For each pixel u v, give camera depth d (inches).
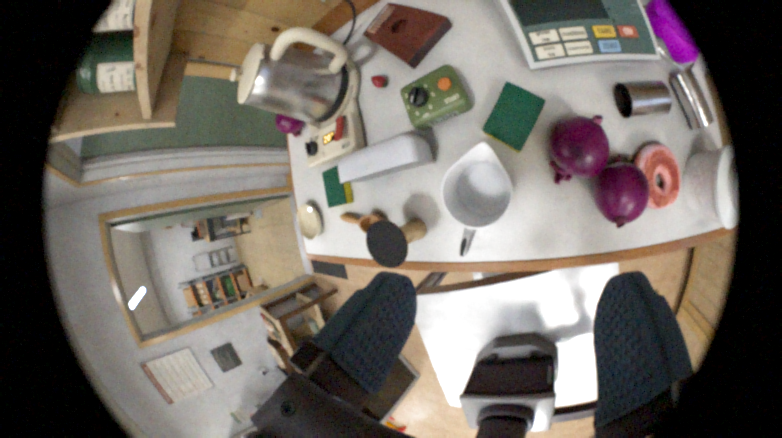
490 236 10.51
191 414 22.65
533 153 8.53
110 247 20.56
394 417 78.34
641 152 4.35
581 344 10.70
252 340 57.27
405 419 73.21
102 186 15.67
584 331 10.67
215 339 45.34
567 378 11.05
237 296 147.00
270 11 9.38
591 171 5.35
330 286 80.56
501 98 8.16
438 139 11.37
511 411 8.09
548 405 7.04
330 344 2.04
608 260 6.52
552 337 12.59
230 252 162.63
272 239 108.61
